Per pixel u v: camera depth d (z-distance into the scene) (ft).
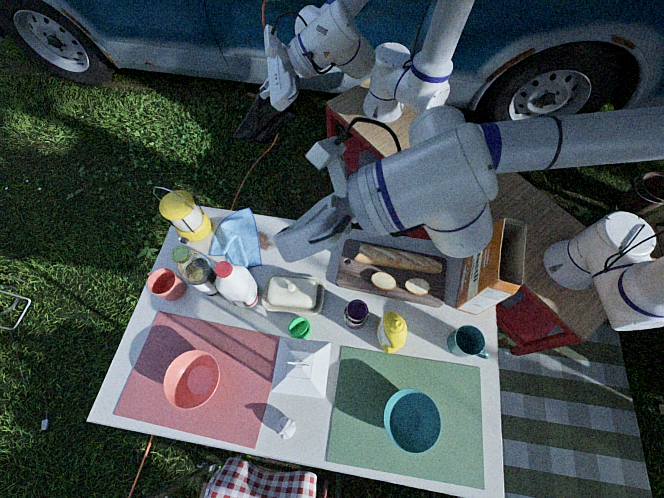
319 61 2.675
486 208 1.462
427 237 5.621
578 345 5.336
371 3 5.049
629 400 4.987
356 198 1.351
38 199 6.537
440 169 1.206
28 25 6.857
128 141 7.184
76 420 4.873
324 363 2.445
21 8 6.318
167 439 4.770
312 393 2.363
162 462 4.649
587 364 5.211
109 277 5.835
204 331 3.166
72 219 6.342
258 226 3.672
